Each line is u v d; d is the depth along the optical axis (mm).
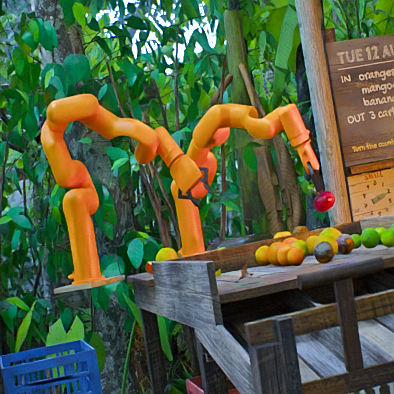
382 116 4153
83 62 4799
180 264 2681
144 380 5055
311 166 3581
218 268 3268
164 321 4183
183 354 5733
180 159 3599
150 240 4659
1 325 4435
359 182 4107
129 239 4834
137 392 4999
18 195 32161
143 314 3790
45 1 5030
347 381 1762
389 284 2531
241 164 5421
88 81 4842
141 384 5043
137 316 4050
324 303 2642
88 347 3434
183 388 3511
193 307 2578
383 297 1820
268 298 2656
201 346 2549
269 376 1733
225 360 2267
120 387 4964
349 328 1769
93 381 3276
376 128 4144
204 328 2466
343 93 4124
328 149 4042
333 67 4122
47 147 3531
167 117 13980
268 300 2655
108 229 4640
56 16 5023
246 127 3692
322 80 4048
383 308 1819
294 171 5103
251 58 6713
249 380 2048
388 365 1780
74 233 3495
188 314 2671
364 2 10492
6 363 3652
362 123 4133
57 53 5019
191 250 4050
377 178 4125
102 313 5057
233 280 2795
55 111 3481
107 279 3472
